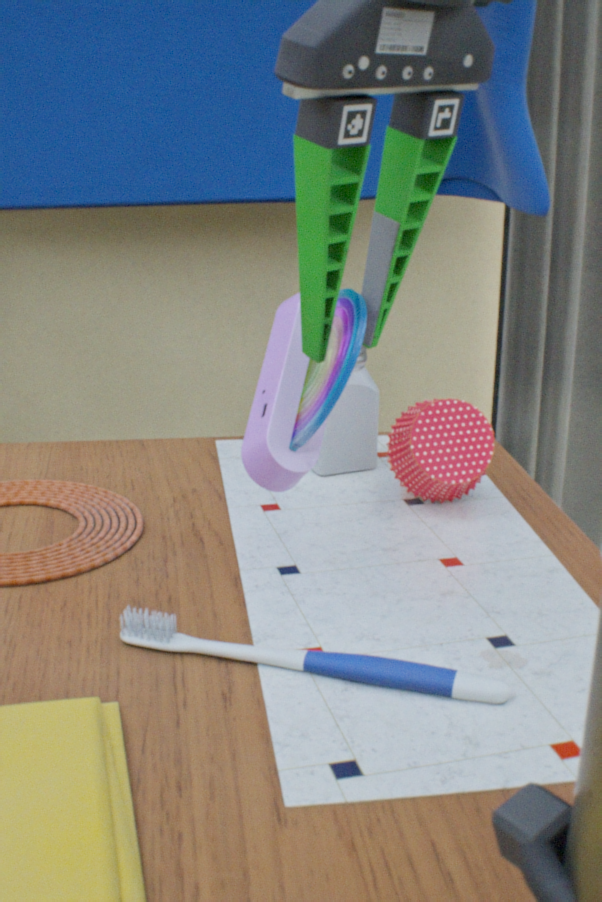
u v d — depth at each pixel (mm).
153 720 456
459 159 1135
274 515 676
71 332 1215
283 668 498
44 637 523
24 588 574
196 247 1204
